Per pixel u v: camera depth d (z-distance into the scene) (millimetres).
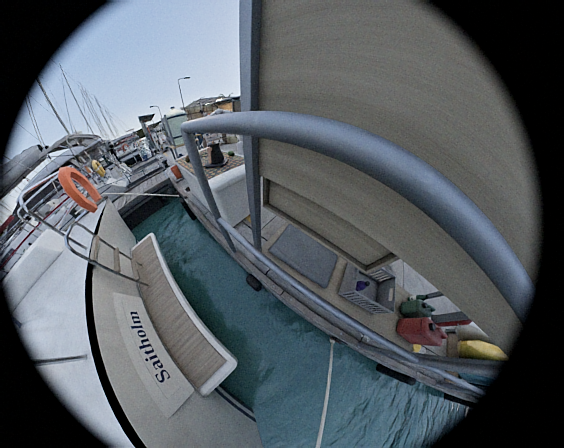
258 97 186
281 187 393
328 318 696
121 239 847
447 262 92
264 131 113
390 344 213
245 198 1079
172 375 284
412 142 81
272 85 151
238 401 426
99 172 1098
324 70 90
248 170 346
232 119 125
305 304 777
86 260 245
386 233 191
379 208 179
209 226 1152
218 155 820
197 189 1088
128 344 234
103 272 370
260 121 105
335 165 197
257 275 874
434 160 68
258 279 920
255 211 489
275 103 179
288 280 427
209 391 342
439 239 100
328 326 622
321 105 137
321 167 220
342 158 85
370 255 293
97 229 755
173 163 2580
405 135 84
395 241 181
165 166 2357
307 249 907
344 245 352
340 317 327
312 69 98
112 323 232
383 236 200
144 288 745
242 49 94
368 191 179
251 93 169
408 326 367
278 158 277
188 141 277
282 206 453
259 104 198
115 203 1422
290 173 285
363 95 88
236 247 1076
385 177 66
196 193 1282
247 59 110
